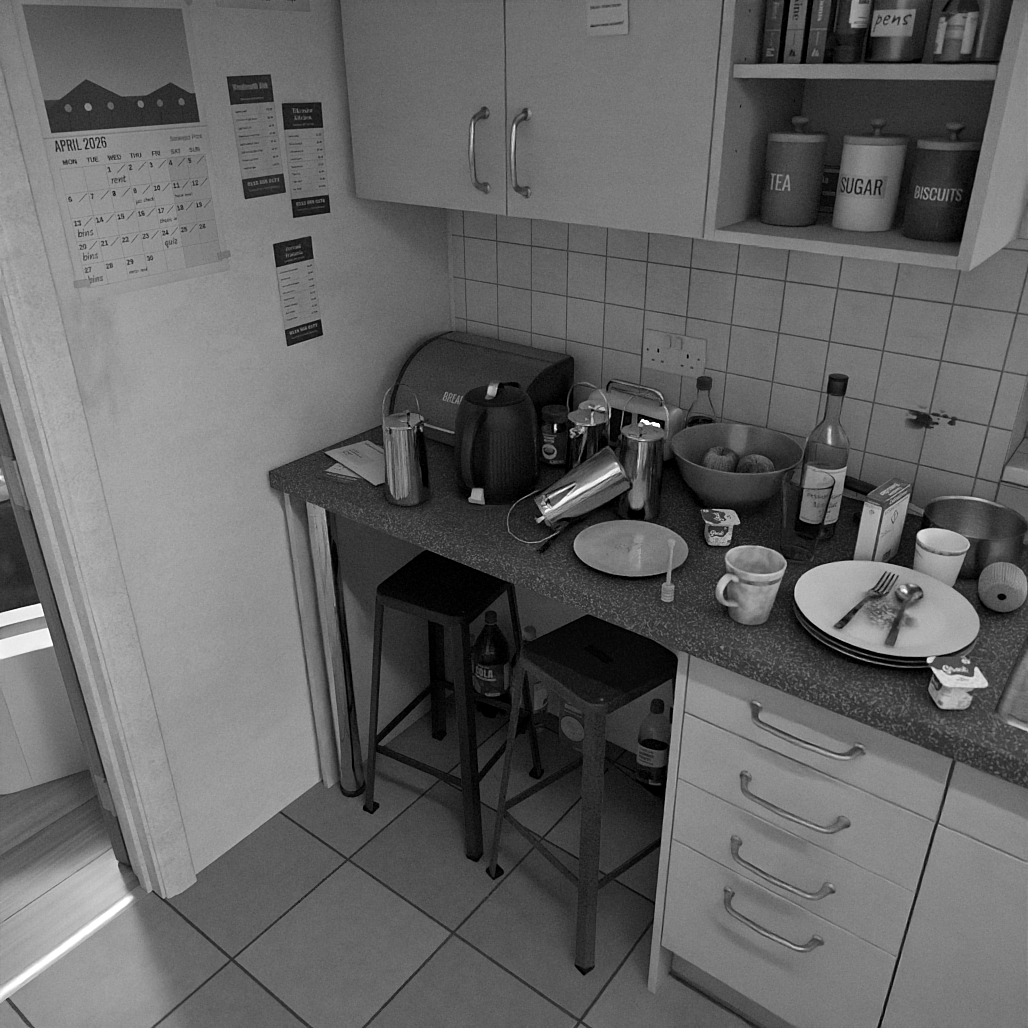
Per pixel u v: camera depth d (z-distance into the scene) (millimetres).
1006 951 1272
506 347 2067
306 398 1957
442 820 2227
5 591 2581
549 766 2394
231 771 2085
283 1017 1773
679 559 1533
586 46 1437
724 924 1610
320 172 1822
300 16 1689
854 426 1719
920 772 1251
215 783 2055
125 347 1591
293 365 1904
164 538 1765
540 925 1957
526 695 2212
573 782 2341
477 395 1723
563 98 1495
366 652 2298
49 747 2313
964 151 1252
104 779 1972
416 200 1771
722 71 1322
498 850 2074
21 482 1632
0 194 1349
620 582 1495
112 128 1467
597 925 1957
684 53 1346
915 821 1285
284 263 1812
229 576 1922
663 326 1892
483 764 2402
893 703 1214
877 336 1631
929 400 1617
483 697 2326
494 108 1584
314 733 2282
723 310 1796
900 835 1310
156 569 1769
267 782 2193
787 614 1408
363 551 2183
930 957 1357
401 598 1954
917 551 1452
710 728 1459
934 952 1349
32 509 1650
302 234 1830
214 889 2047
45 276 1431
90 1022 1766
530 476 1754
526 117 1542
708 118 1360
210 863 2112
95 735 1896
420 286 2146
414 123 1704
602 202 1522
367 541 2185
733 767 1459
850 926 1431
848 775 1327
